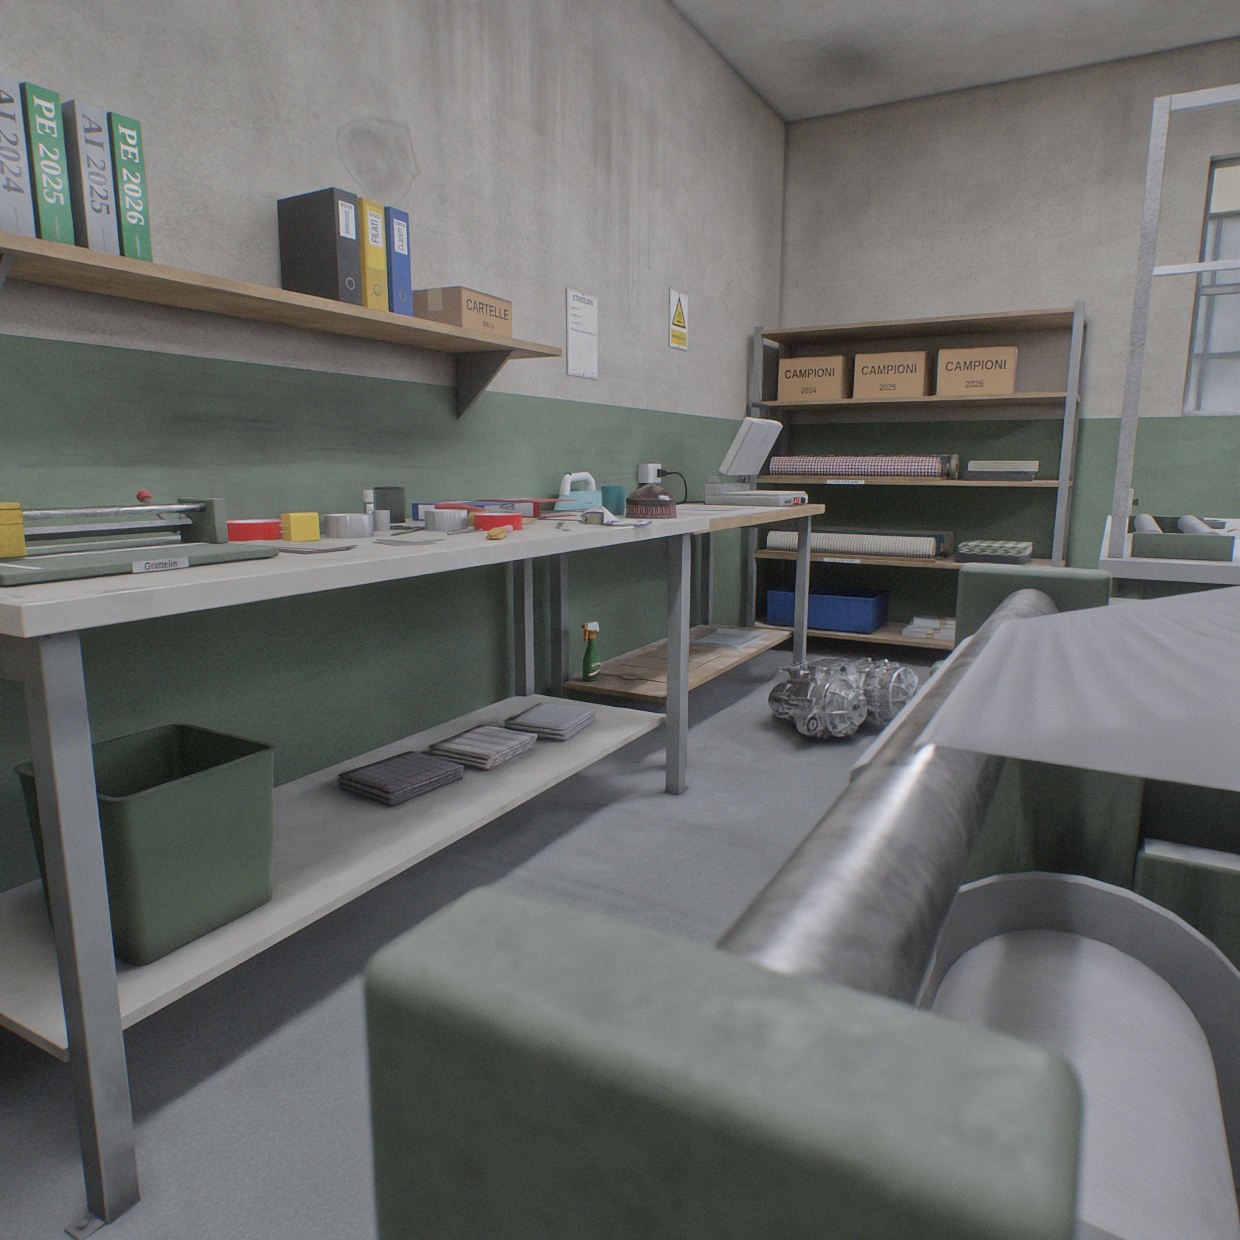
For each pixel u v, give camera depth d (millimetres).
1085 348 4486
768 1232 124
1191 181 4169
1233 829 746
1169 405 4348
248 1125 1421
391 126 2425
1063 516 4169
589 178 3310
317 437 2297
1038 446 4660
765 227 4905
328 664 2400
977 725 338
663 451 4052
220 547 1496
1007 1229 108
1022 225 4539
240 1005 1735
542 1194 145
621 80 3446
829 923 205
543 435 3197
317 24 2182
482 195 2784
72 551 1422
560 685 3287
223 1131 1408
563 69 3103
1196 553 1901
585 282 3350
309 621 2329
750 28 3942
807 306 5139
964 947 638
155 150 1855
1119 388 4440
